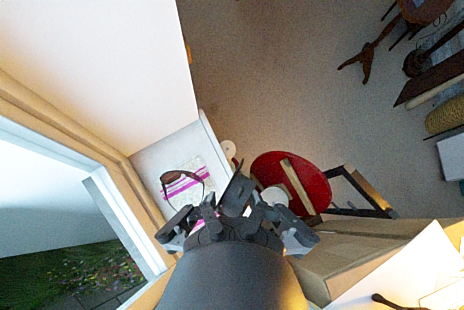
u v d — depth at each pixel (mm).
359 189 489
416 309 301
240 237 77
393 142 1289
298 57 1135
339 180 1299
